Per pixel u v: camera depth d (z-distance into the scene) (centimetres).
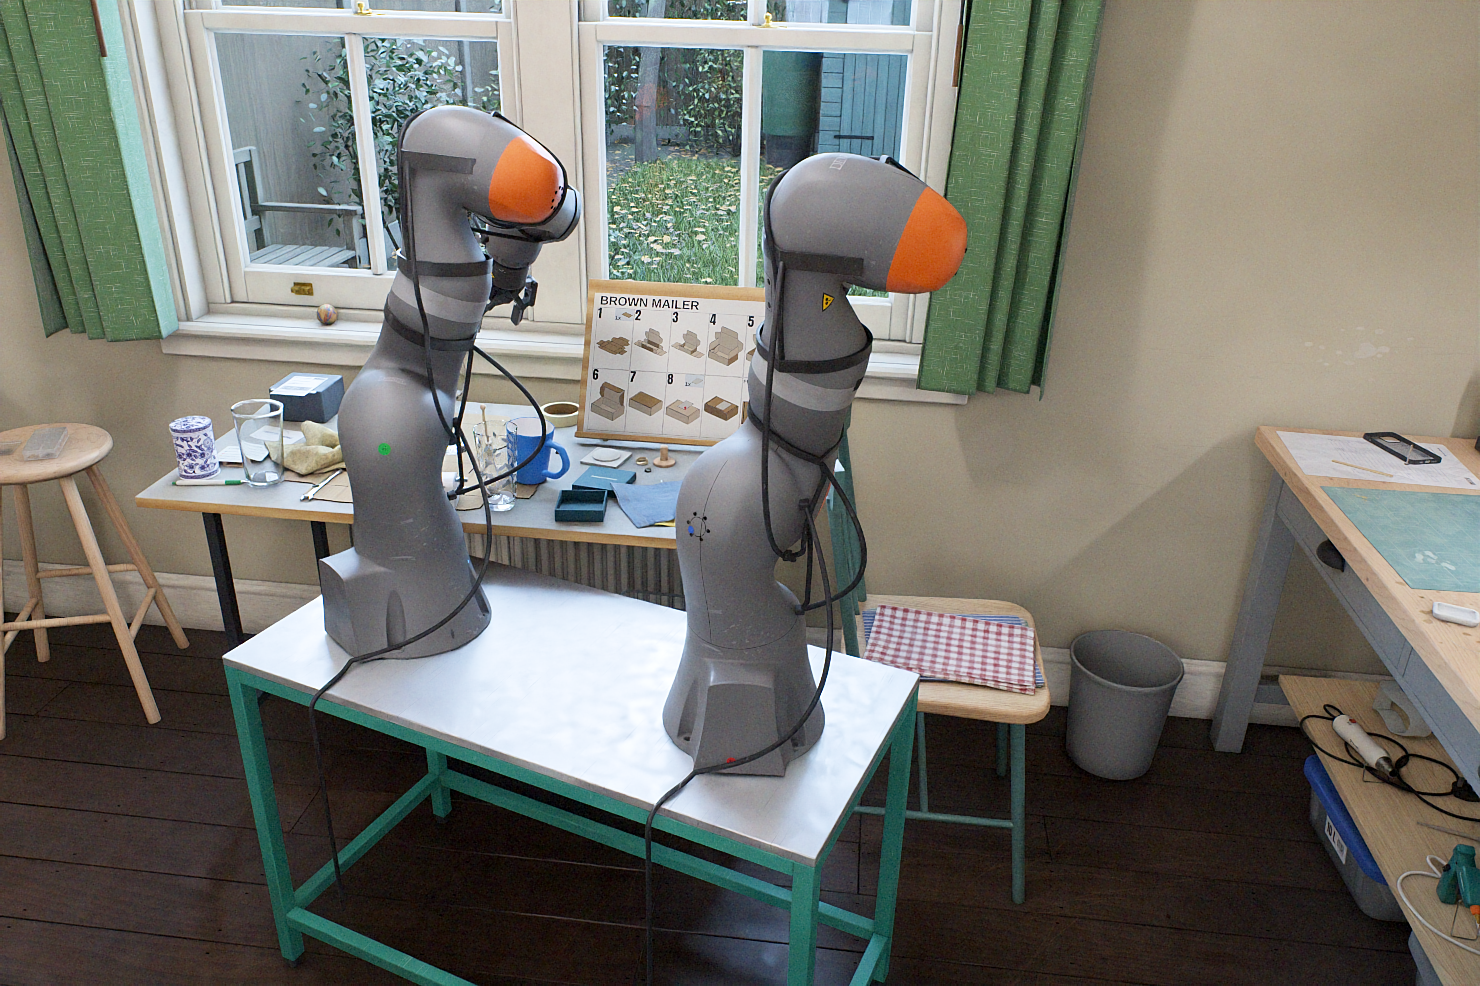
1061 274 226.4
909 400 258.8
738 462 145.4
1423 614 174.7
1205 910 225.3
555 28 243.1
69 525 303.8
